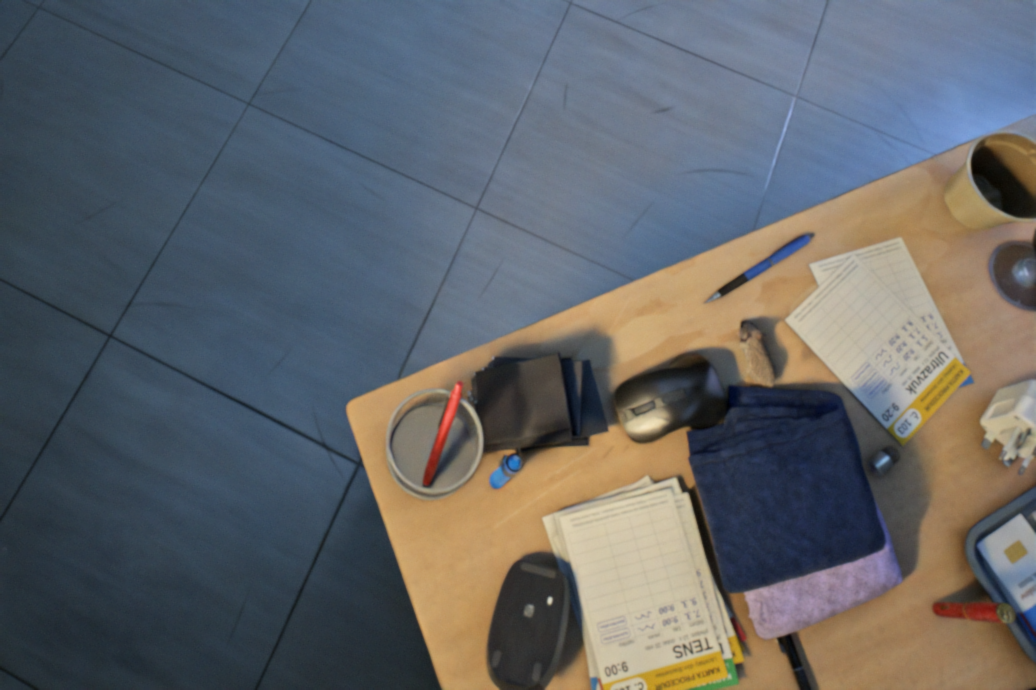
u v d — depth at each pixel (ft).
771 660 2.981
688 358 3.294
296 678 4.963
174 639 5.019
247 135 6.235
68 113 6.259
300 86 6.396
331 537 5.248
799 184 6.218
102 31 6.522
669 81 6.504
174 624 5.048
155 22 6.565
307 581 5.154
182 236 5.935
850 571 2.987
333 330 5.723
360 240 5.962
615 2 6.754
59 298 5.749
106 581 5.122
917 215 3.620
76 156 6.134
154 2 6.631
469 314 5.790
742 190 6.187
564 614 2.924
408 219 6.030
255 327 5.715
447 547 3.086
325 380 5.599
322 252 5.922
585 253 5.975
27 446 5.393
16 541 5.189
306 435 5.467
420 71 6.473
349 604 5.114
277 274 5.854
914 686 2.964
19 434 5.419
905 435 3.272
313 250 5.925
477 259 5.936
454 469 3.177
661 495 3.134
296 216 6.014
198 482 5.343
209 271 5.848
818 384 3.342
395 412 2.954
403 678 4.978
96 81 6.362
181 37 6.523
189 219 5.983
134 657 4.978
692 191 6.173
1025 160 3.516
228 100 6.336
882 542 2.946
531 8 6.711
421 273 5.887
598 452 3.223
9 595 5.079
